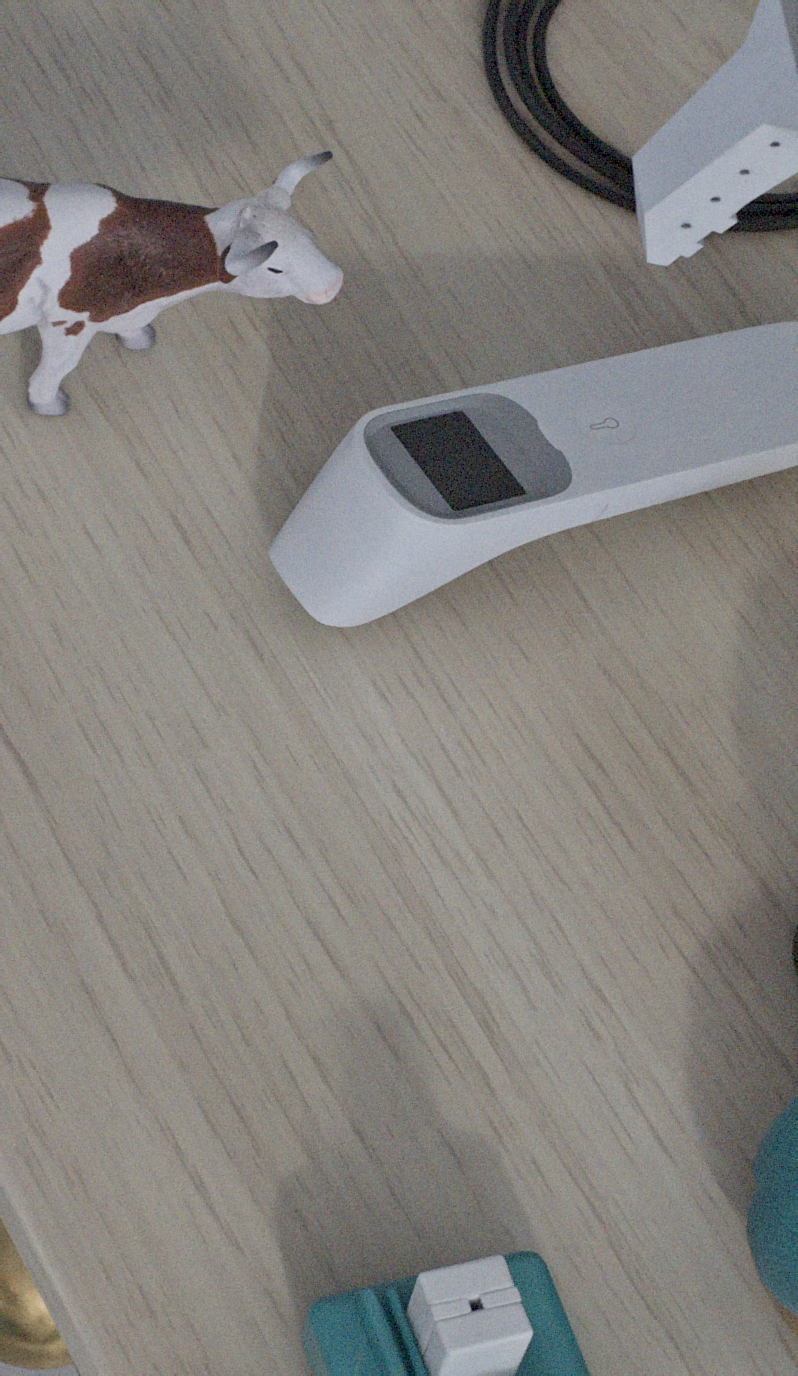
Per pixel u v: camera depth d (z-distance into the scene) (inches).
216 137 33.53
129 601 30.48
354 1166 27.71
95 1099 27.82
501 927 29.04
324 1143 27.80
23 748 29.55
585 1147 28.00
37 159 33.17
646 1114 28.21
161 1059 28.07
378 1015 28.47
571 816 29.70
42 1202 27.29
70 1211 27.27
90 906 28.78
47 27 34.11
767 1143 26.85
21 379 31.71
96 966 28.48
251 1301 27.00
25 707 29.78
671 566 31.24
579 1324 27.15
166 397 31.75
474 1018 28.54
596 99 34.27
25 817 29.19
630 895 29.32
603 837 29.61
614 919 29.18
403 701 30.18
